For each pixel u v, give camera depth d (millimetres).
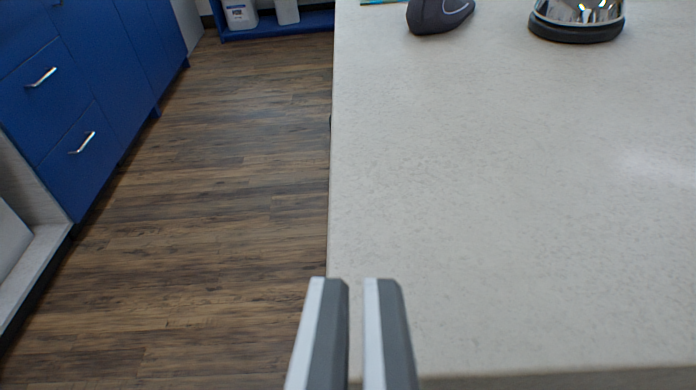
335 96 357
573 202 240
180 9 2690
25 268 1337
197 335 1220
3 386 1159
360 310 201
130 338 1234
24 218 1468
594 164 262
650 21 407
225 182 1739
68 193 1461
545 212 236
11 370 1193
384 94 352
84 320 1297
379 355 72
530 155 274
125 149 1828
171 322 1262
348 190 266
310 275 1341
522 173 262
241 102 2234
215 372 1131
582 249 215
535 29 403
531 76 350
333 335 77
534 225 230
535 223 231
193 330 1234
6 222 1329
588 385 181
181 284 1365
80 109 1555
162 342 1214
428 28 420
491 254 218
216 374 1127
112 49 1785
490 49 395
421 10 409
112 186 1795
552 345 179
